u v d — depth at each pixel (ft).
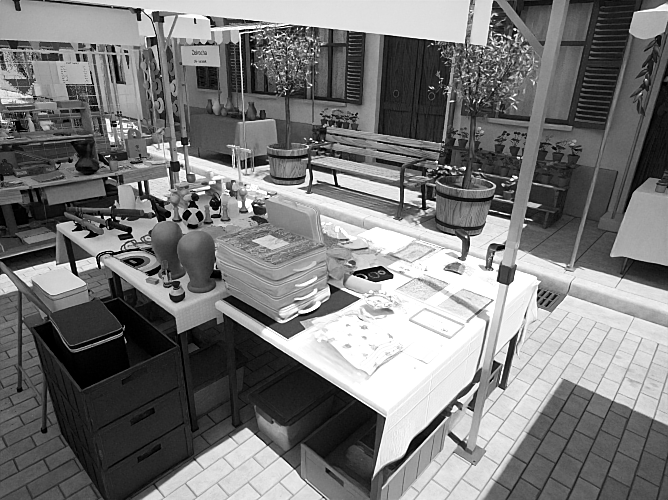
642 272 12.809
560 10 4.578
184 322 6.501
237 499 6.257
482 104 13.980
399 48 21.297
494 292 7.049
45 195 12.640
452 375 5.825
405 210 17.721
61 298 7.090
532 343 10.019
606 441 7.412
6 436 7.172
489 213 17.653
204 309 6.709
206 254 6.548
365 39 22.006
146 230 9.194
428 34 4.766
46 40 8.718
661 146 15.412
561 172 15.888
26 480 6.439
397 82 21.881
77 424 6.029
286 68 18.934
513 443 7.341
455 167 17.947
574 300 11.952
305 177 21.225
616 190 16.378
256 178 21.908
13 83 19.433
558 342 10.105
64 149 14.904
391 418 4.752
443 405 5.902
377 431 4.925
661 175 15.638
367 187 20.866
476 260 8.203
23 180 12.555
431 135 21.404
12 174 13.088
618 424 7.772
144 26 11.444
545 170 16.298
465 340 5.831
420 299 6.699
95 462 5.887
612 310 11.495
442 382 5.617
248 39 28.238
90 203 15.295
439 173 18.587
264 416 6.915
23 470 6.594
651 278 12.453
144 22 11.414
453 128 18.840
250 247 6.103
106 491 5.889
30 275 12.467
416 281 7.256
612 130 15.948
